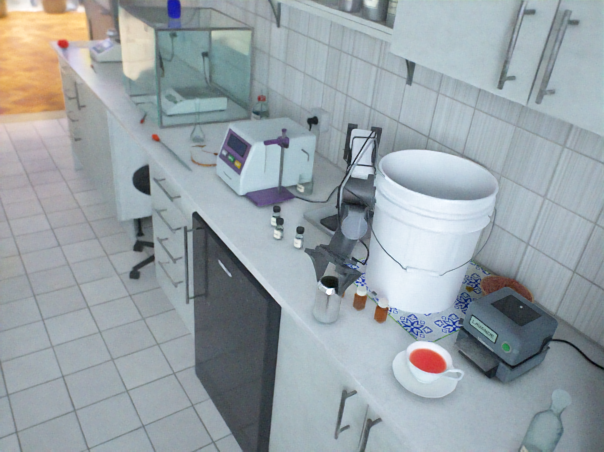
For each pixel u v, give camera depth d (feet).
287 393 5.220
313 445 4.992
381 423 3.942
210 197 5.943
